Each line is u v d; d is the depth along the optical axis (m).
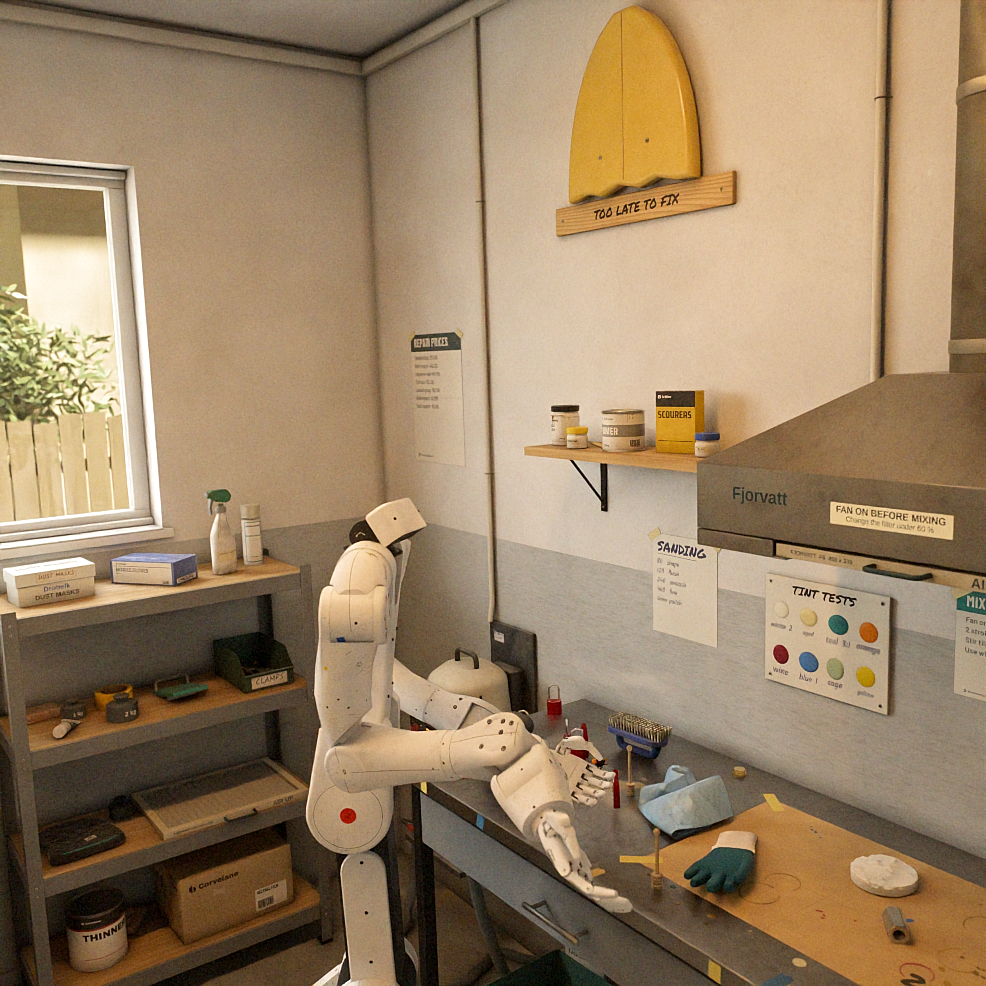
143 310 2.992
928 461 1.420
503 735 1.467
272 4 2.796
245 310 3.162
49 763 2.591
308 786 3.139
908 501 1.422
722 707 2.299
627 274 2.405
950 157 1.722
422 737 1.565
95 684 2.993
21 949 2.919
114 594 2.752
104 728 2.715
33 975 2.790
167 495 3.069
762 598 2.168
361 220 3.373
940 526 1.385
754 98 2.046
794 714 2.129
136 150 2.921
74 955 2.801
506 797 1.419
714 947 1.564
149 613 2.710
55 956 2.877
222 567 2.959
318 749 1.750
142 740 2.731
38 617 2.542
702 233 2.198
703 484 1.742
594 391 2.549
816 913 1.647
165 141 2.967
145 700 2.933
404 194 3.204
